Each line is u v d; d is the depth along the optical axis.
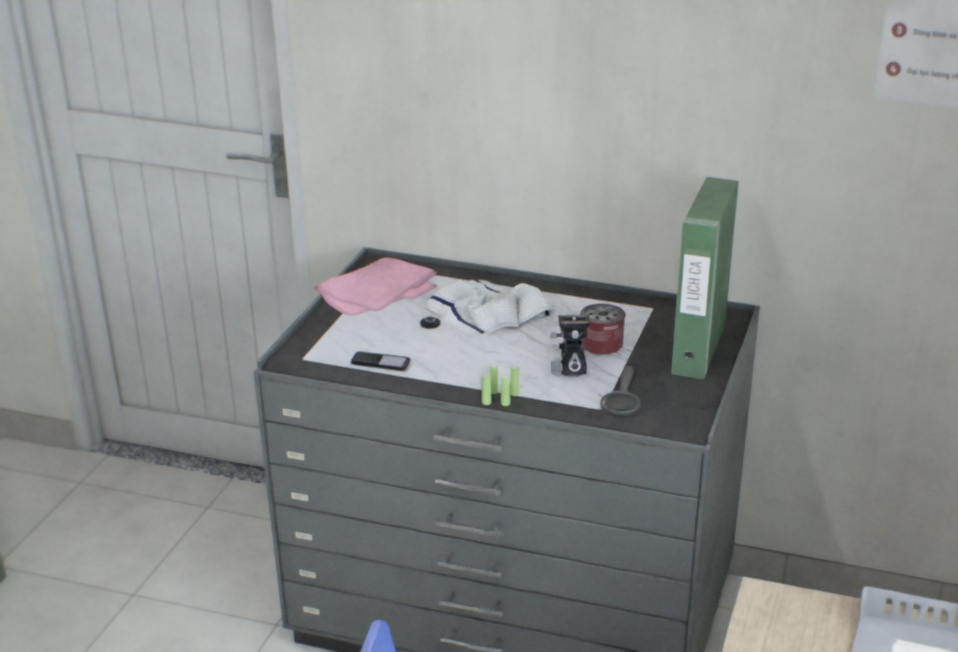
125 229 3.811
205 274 3.820
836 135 3.082
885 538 3.603
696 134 3.165
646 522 2.983
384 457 3.077
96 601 3.618
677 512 2.947
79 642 3.487
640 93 3.149
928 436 3.415
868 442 3.468
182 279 3.849
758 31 3.007
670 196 3.261
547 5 3.099
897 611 2.468
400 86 3.294
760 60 3.039
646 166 3.238
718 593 3.537
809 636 2.449
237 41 3.426
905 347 3.306
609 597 3.119
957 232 3.126
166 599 3.632
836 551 3.665
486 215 3.414
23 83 3.593
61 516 3.914
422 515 3.137
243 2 3.367
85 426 4.139
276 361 3.081
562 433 2.918
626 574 3.072
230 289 3.824
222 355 3.953
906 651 2.412
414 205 3.452
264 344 3.893
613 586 3.099
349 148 3.416
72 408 4.110
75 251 3.882
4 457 4.145
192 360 3.991
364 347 3.141
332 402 3.035
